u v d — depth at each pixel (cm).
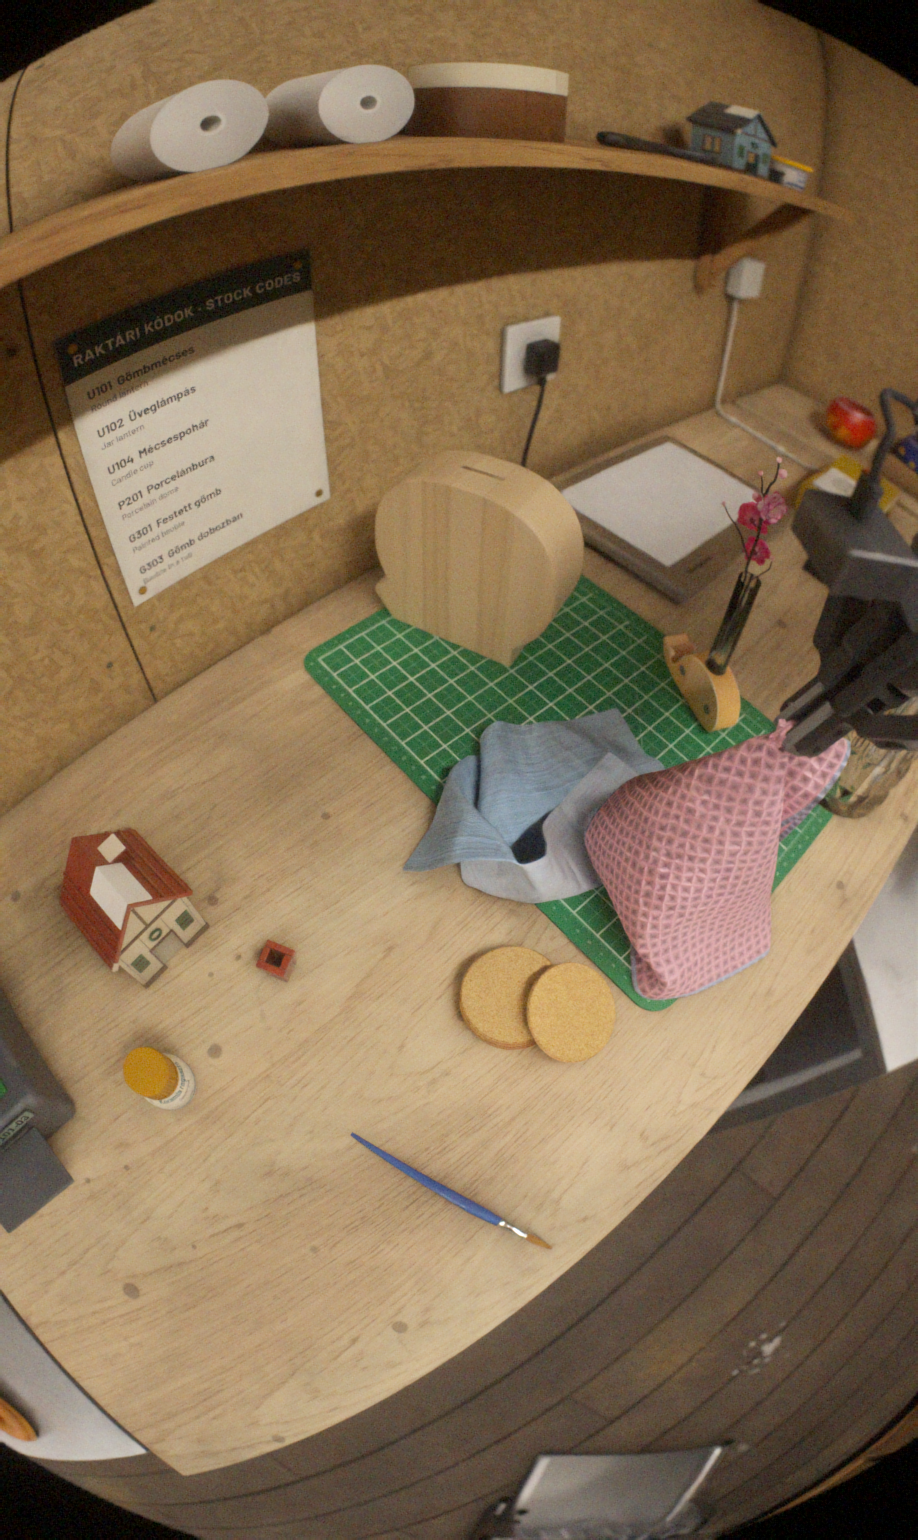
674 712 63.5
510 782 56.1
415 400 61.6
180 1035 46.1
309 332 47.8
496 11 26.1
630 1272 103.0
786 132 57.3
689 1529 38.0
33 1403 26.8
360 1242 38.1
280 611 68.7
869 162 59.5
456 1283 36.5
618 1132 43.0
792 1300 94.0
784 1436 67.3
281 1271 36.3
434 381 61.4
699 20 30.3
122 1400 26.3
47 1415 26.2
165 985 48.2
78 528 45.5
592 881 52.8
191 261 36.0
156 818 56.4
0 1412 21.0
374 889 53.5
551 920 52.2
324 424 56.4
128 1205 37.8
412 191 42.4
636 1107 44.1
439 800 57.8
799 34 30.4
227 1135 42.1
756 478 89.4
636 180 54.5
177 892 44.8
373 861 54.9
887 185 61.3
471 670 65.7
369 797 58.1
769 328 97.5
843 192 70.5
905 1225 99.8
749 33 32.9
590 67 36.8
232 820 56.5
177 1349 31.0
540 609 58.3
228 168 19.7
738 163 45.0
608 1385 86.6
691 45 35.8
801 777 37.1
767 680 66.7
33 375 33.9
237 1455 24.8
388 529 60.2
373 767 59.8
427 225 46.3
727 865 41.5
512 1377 89.1
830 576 23.3
